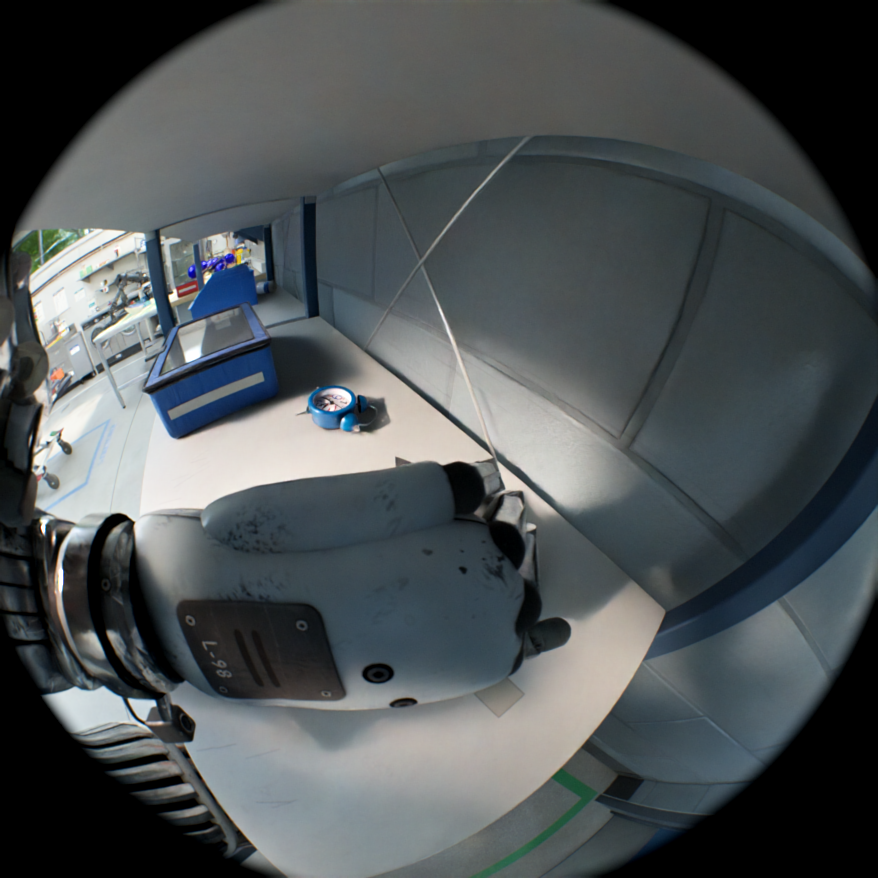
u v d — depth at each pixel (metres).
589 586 0.191
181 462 0.240
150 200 0.107
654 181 0.090
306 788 0.056
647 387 0.172
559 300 0.204
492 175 0.162
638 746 0.220
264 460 0.263
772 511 0.092
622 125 0.056
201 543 0.050
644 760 0.195
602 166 0.113
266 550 0.056
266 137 0.098
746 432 0.108
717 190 0.057
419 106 0.088
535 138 0.132
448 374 0.370
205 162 0.097
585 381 0.216
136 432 1.281
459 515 0.073
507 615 0.064
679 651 0.172
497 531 0.073
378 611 0.054
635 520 0.211
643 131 0.051
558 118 0.076
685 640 0.121
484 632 0.061
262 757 0.066
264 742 0.076
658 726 0.183
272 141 0.109
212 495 0.218
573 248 0.171
